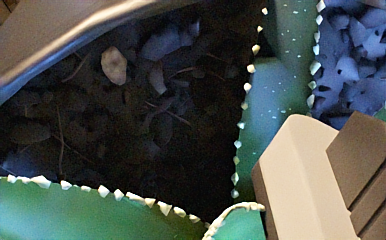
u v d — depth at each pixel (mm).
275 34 124
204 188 145
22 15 171
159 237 130
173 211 129
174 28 136
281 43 125
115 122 139
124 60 134
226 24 139
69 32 126
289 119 110
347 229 95
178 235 132
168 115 140
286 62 127
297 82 129
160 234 130
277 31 124
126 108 138
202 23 138
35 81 135
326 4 141
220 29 139
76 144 139
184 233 132
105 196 123
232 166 145
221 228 104
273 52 126
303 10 123
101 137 139
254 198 139
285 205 101
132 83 138
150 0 125
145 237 129
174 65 138
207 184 145
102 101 138
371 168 98
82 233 124
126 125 139
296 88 130
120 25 125
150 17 136
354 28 141
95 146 139
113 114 139
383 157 97
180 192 145
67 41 124
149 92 139
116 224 126
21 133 134
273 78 128
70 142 138
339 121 144
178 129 142
